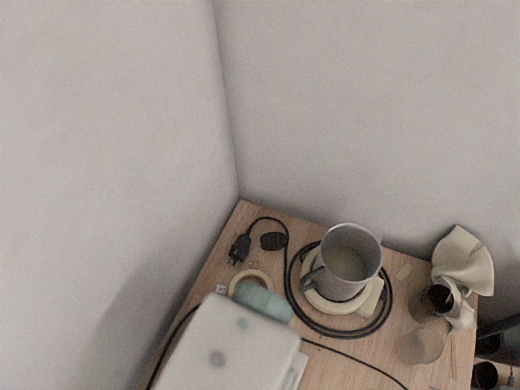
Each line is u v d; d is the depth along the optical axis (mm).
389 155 421
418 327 477
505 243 436
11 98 153
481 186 377
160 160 356
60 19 164
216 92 436
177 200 429
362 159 453
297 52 353
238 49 385
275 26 335
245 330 250
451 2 222
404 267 554
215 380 223
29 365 215
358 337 472
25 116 169
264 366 230
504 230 415
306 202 615
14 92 154
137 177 322
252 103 458
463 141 340
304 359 390
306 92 399
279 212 652
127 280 358
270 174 590
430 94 315
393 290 527
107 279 317
